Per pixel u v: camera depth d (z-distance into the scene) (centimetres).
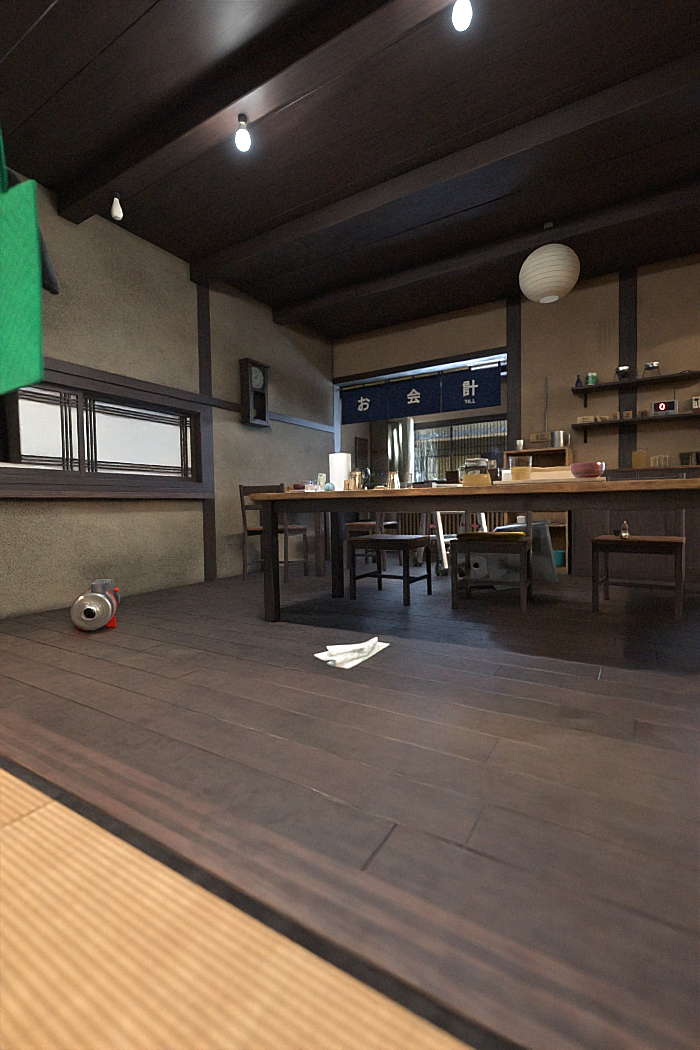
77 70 197.9
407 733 118.8
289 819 87.0
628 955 59.9
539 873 73.3
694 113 225.4
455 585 256.0
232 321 394.0
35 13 112.0
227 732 121.0
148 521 326.3
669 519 330.5
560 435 386.4
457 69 200.2
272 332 437.6
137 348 318.8
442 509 191.8
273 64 188.0
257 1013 53.8
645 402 372.9
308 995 55.7
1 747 114.4
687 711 128.5
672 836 80.9
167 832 83.4
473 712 130.1
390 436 813.7
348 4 169.4
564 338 401.6
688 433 359.2
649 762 103.8
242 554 404.7
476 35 185.8
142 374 322.1
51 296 271.7
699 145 245.6
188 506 355.5
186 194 277.0
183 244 329.9
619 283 378.7
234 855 77.6
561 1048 49.4
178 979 57.8
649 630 208.8
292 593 312.5
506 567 308.0
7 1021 53.4
